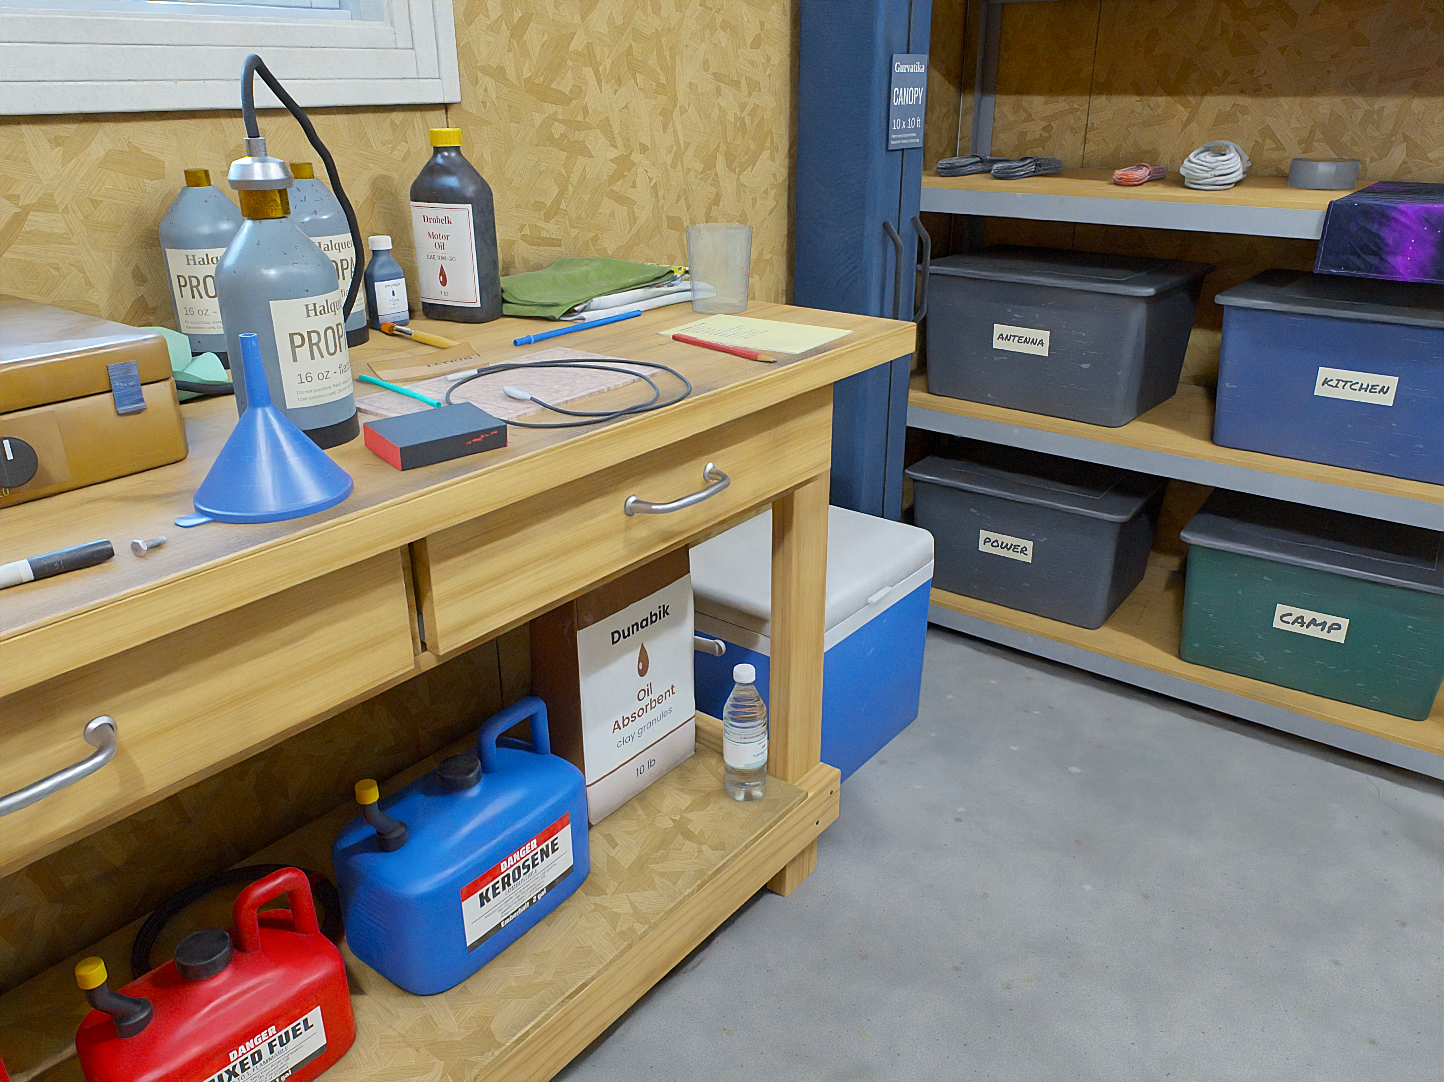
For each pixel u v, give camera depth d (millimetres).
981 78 2555
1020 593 2423
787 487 1352
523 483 941
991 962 1613
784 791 1632
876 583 1928
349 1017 1190
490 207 1405
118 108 1159
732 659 1878
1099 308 2104
